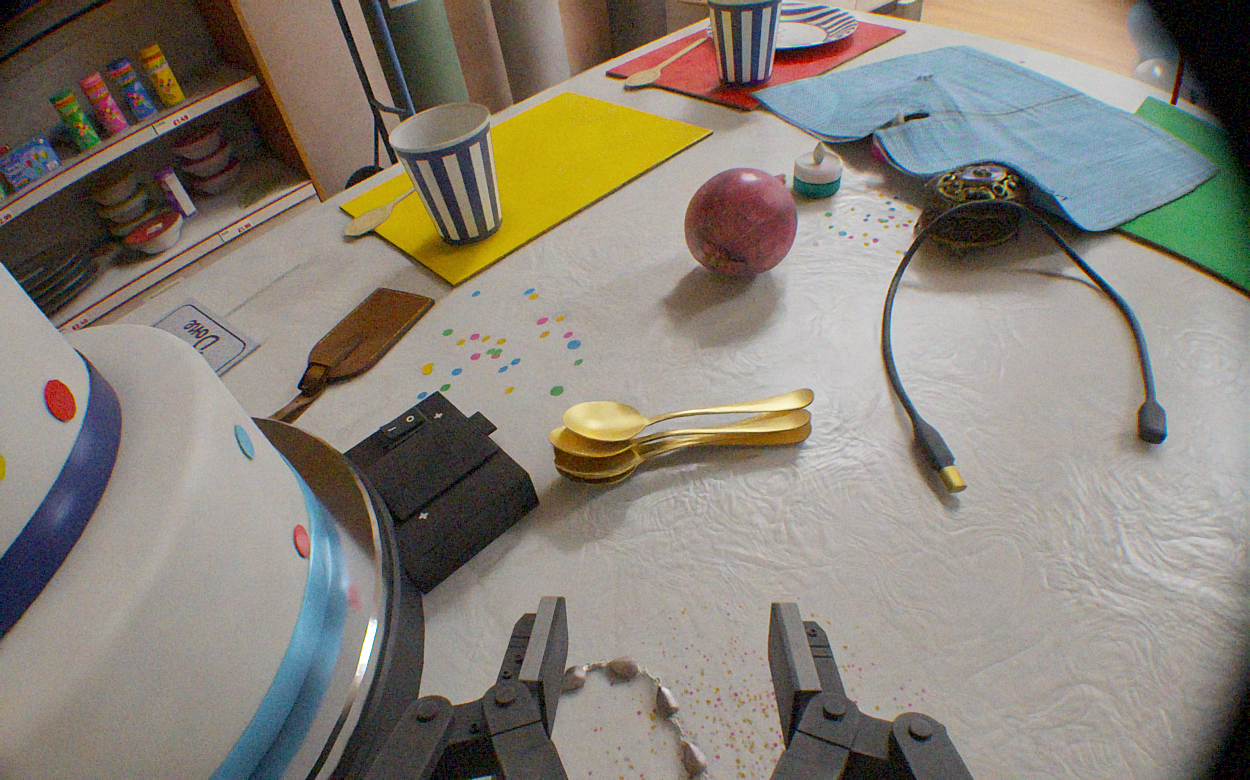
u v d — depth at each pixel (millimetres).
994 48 636
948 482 289
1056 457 295
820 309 393
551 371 397
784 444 327
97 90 1324
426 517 298
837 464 316
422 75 1718
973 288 384
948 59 619
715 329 397
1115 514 270
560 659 182
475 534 302
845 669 250
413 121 476
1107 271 376
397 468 318
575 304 438
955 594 262
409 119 474
